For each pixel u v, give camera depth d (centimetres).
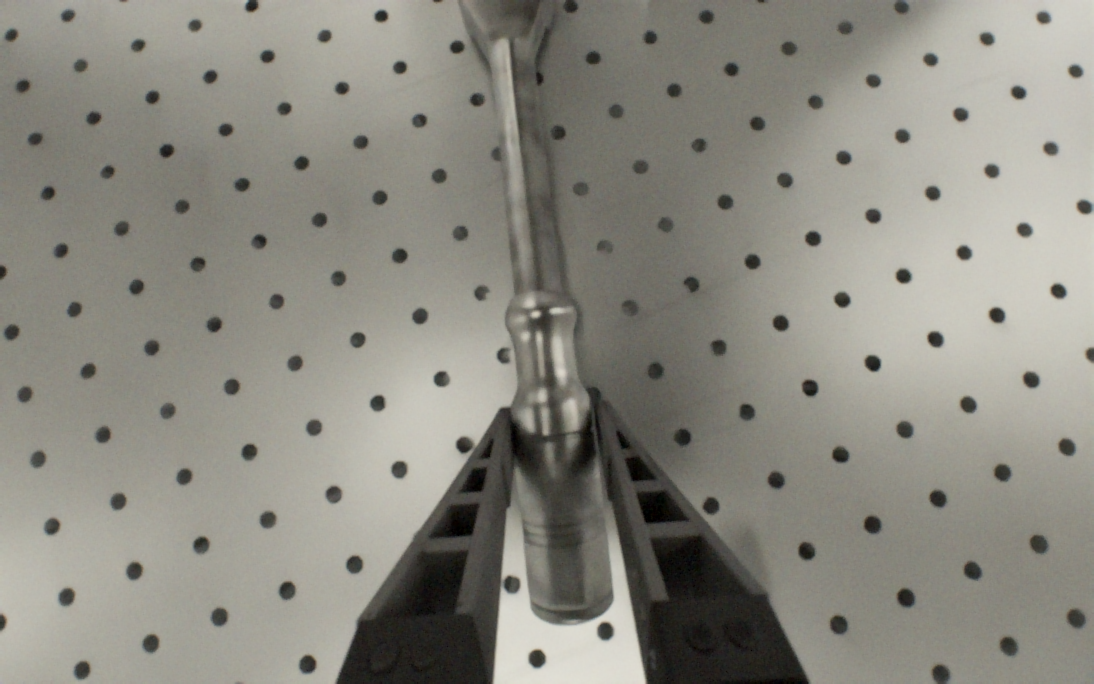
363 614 7.0
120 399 15.4
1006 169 15.8
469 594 7.3
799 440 14.7
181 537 14.7
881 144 16.0
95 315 15.8
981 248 15.4
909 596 14.2
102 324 15.8
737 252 15.6
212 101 16.8
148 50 17.2
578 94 16.5
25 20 17.5
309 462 15.0
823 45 16.6
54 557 14.7
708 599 6.9
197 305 15.8
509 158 14.0
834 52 16.5
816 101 16.6
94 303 15.9
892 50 16.5
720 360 15.1
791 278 15.4
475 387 15.2
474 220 16.0
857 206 15.7
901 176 15.8
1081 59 16.3
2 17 17.5
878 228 15.6
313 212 16.1
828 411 14.8
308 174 16.3
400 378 15.3
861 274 15.4
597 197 16.0
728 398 14.9
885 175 15.9
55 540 14.8
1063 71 16.2
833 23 16.7
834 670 13.8
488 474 10.6
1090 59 16.3
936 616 13.9
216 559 14.6
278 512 14.8
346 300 15.7
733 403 14.9
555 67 16.7
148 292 15.9
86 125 16.8
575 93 16.5
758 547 14.3
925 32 16.6
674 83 16.5
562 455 12.2
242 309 15.7
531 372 12.9
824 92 16.3
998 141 15.9
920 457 14.5
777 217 15.7
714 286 15.5
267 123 16.7
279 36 17.1
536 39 15.3
